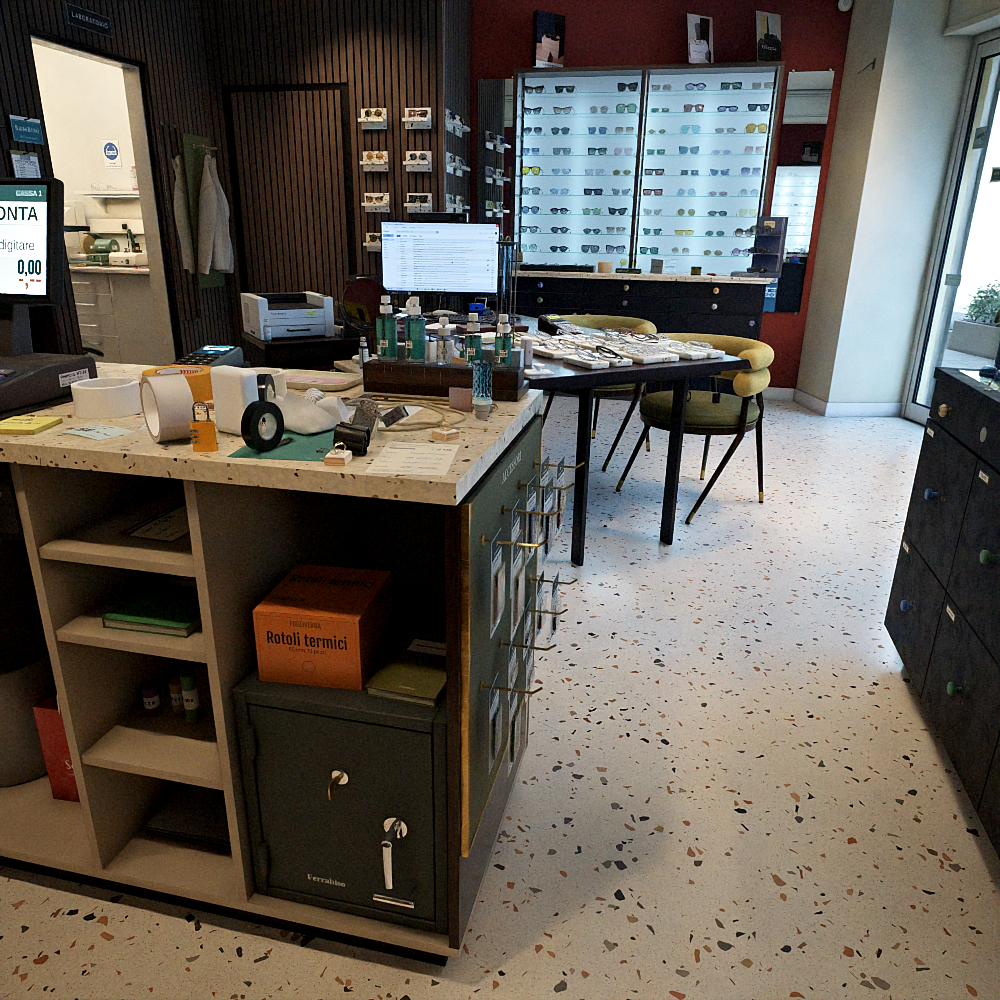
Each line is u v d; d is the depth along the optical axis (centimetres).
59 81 555.4
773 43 502.3
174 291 514.6
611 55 540.1
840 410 539.6
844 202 513.1
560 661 229.4
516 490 130.8
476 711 116.1
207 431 104.8
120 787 141.6
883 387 537.8
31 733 157.5
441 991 129.8
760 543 319.0
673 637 244.1
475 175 587.4
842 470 419.2
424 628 139.5
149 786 149.9
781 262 531.1
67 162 574.6
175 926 140.9
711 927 142.6
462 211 569.5
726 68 509.3
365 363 143.9
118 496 133.9
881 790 178.5
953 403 194.4
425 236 406.2
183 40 498.8
